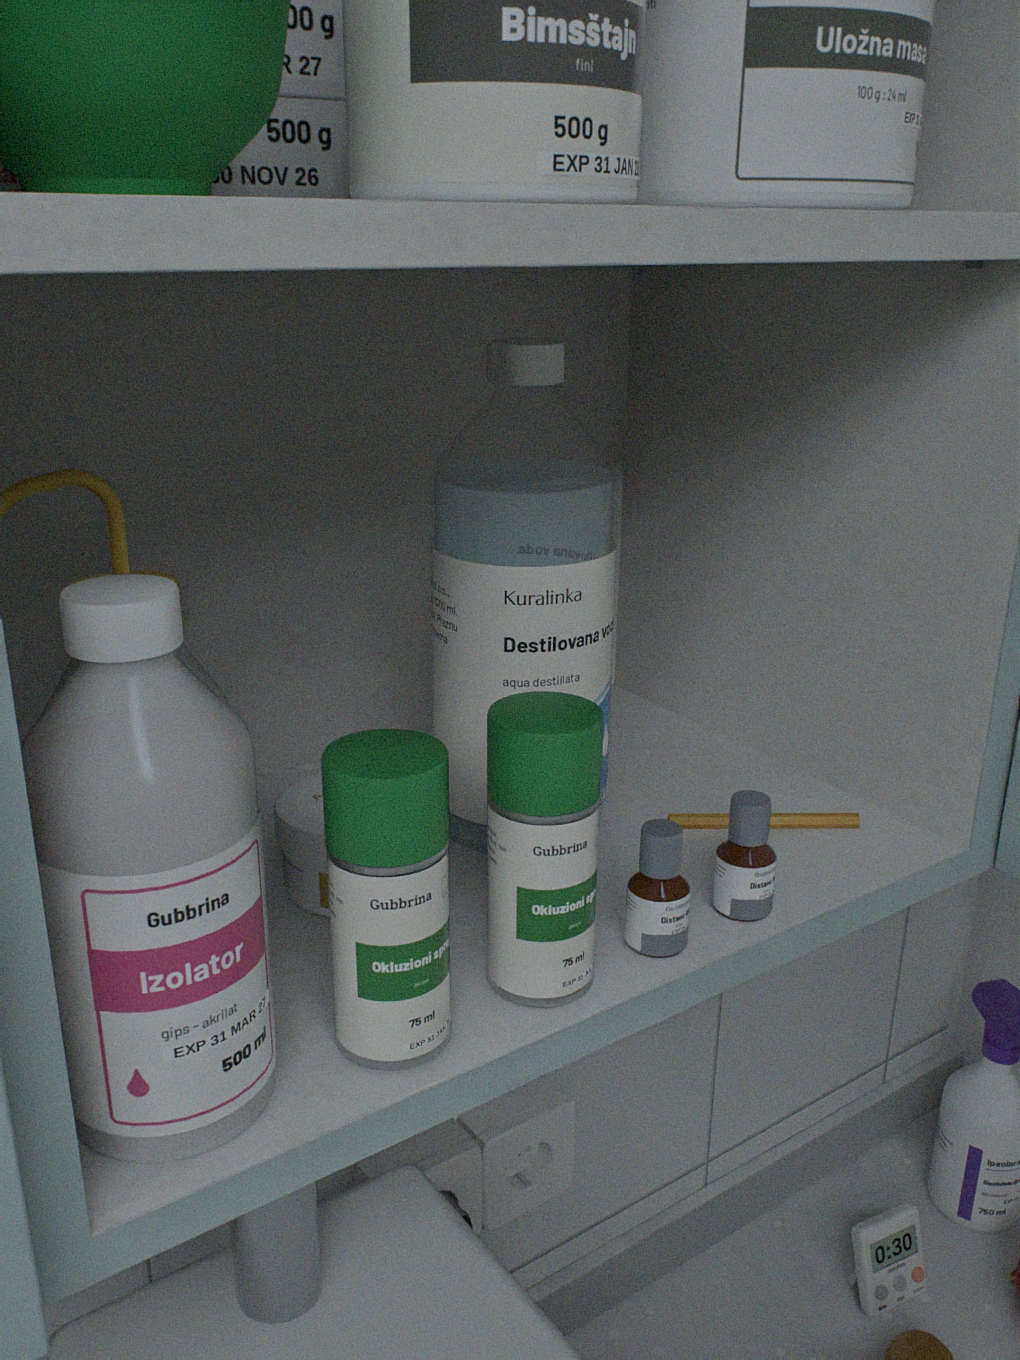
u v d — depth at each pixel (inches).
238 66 12.67
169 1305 22.26
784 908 22.05
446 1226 24.06
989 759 23.63
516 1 14.07
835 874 23.22
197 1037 15.38
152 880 14.41
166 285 22.84
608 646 23.17
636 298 29.05
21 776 12.58
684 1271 43.02
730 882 21.36
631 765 27.81
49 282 21.65
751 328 26.27
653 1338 40.42
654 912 20.13
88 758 14.08
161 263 11.96
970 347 22.06
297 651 26.78
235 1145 16.28
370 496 26.69
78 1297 29.25
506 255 14.18
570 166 14.89
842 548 25.39
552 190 14.91
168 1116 15.59
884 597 24.75
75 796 14.02
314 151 19.10
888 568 24.53
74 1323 21.91
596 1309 40.99
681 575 29.66
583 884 18.68
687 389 28.23
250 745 15.43
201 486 24.39
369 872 16.56
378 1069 17.76
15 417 21.99
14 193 11.05
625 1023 19.52
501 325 27.35
